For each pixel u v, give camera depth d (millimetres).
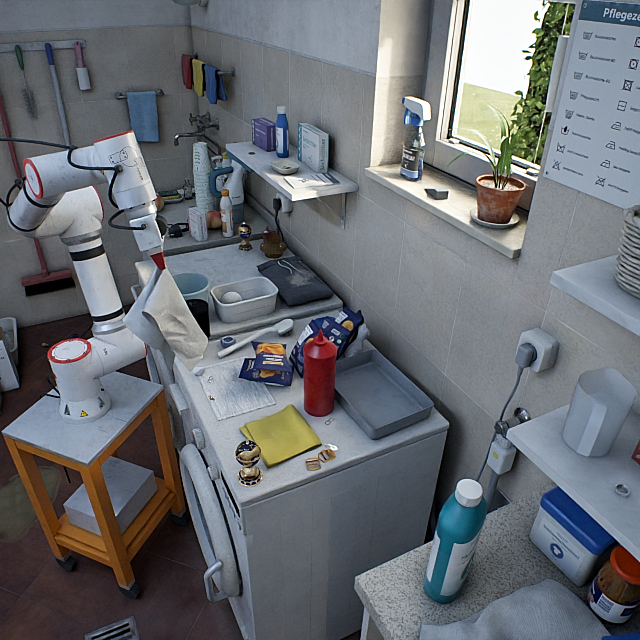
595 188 921
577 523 928
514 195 1154
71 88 2698
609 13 821
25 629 1718
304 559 1370
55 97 2685
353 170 1653
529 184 1222
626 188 870
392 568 989
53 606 1788
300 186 1610
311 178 1674
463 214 1268
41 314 3208
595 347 1004
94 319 1552
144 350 1627
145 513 1858
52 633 1712
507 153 1128
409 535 1559
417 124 1391
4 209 2834
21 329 3173
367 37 1424
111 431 1544
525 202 1245
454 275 1334
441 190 1335
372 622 1065
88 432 1538
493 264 1201
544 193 1028
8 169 2749
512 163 1304
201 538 1706
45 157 1042
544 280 1079
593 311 990
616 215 902
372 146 1532
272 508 1206
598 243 947
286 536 1284
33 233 1368
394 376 1483
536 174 1235
